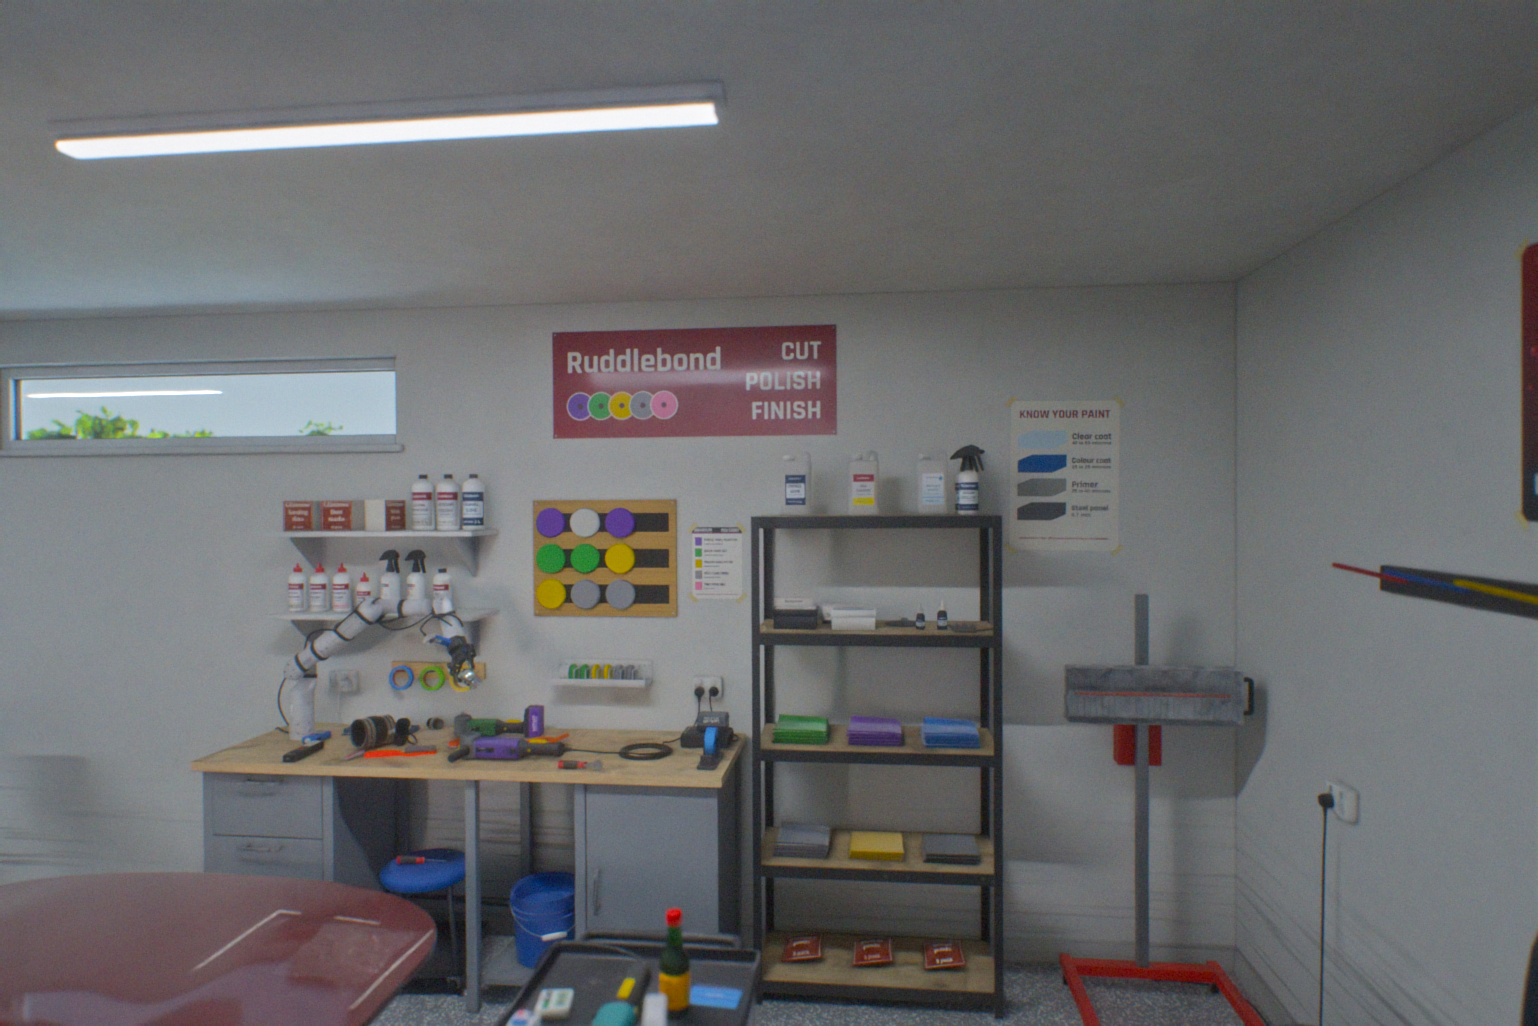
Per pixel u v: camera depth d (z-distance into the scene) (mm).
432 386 3843
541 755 3312
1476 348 2087
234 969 1859
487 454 3818
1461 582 1851
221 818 3346
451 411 3834
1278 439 3109
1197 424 3486
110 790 4042
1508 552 1984
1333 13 1555
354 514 3733
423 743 3550
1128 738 3364
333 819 3297
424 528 3689
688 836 3142
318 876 3304
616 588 3721
